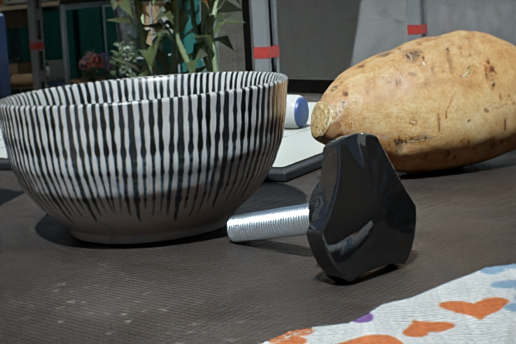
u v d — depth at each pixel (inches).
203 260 12.15
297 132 20.77
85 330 9.85
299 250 12.26
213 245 12.83
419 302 8.74
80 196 12.54
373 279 10.81
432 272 10.88
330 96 15.90
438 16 84.00
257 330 9.48
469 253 11.50
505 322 8.04
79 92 15.60
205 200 12.82
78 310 10.52
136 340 9.45
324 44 94.32
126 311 10.37
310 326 9.48
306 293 10.51
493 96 15.82
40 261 12.68
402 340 7.84
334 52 93.50
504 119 15.91
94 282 11.54
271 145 13.33
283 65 98.83
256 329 9.51
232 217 12.82
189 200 12.67
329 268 10.61
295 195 15.52
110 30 346.16
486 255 11.35
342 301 10.15
